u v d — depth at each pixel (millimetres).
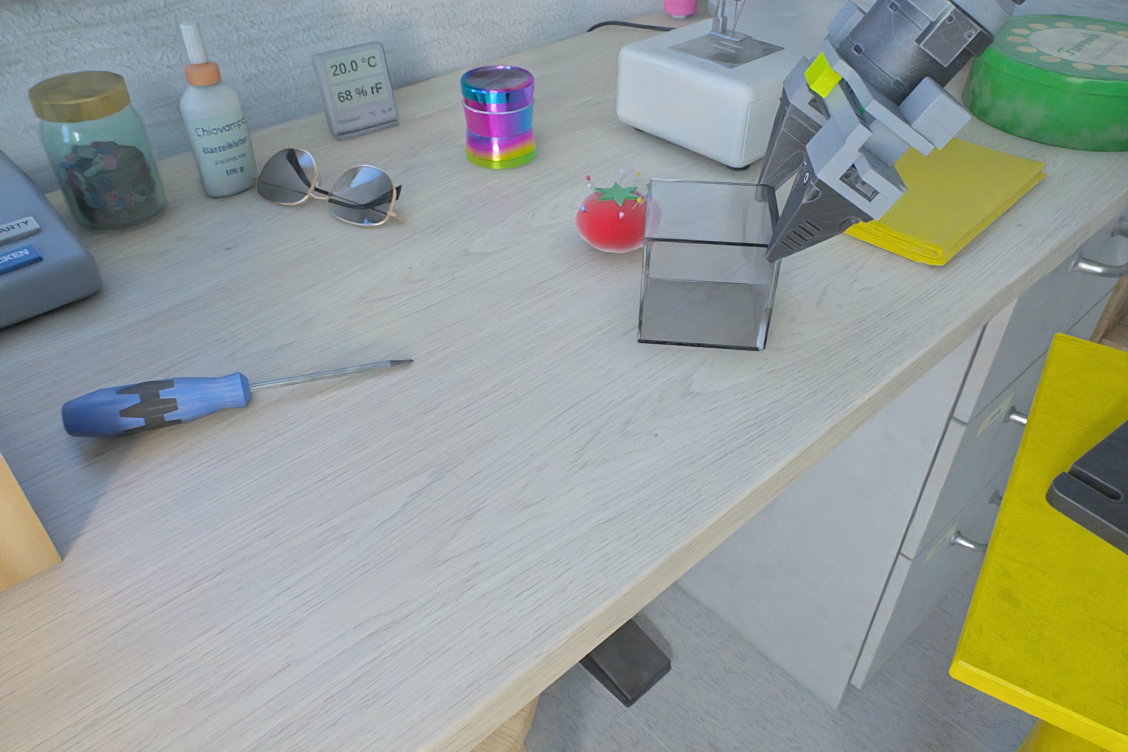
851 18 484
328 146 769
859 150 408
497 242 636
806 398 497
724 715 1143
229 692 352
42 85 610
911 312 565
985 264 612
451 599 388
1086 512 398
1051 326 855
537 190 702
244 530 420
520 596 389
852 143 404
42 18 657
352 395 499
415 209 676
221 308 569
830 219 435
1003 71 774
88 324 555
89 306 571
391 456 460
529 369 518
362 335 546
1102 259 871
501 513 428
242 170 688
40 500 435
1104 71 739
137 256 621
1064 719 333
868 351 532
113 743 335
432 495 438
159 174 660
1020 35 815
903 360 525
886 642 1057
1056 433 453
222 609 384
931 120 407
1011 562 386
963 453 851
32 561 394
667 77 721
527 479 447
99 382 509
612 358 527
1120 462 422
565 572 400
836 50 459
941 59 420
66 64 683
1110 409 468
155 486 443
